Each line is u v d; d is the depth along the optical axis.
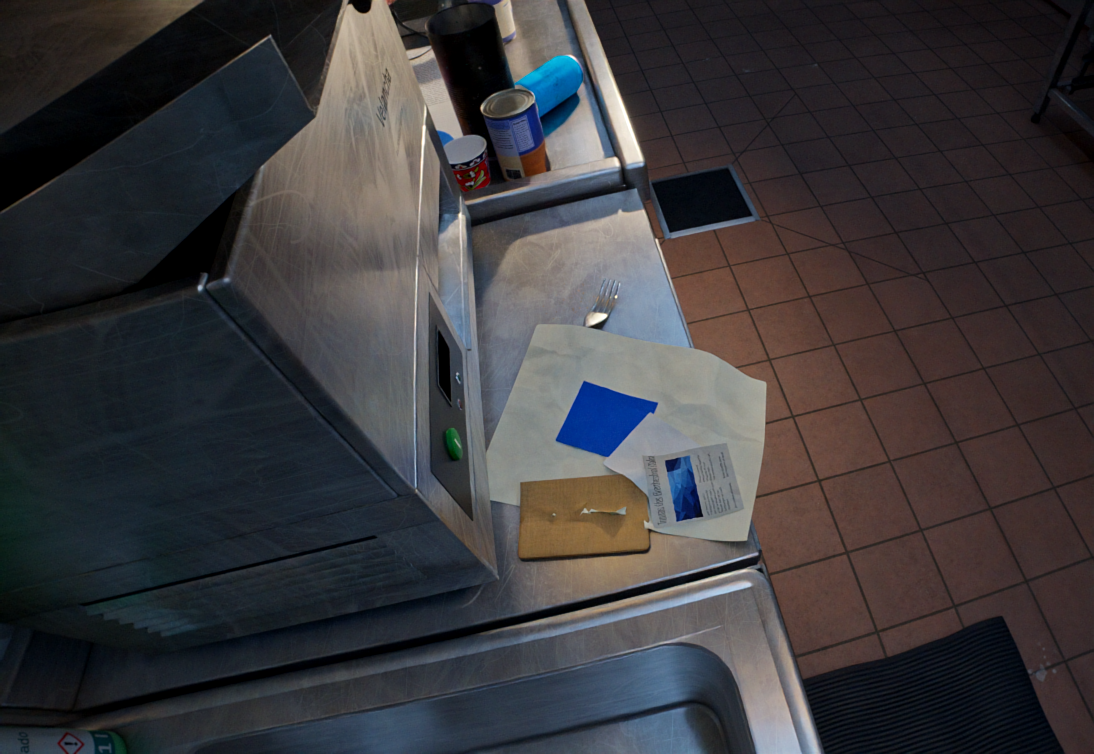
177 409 0.263
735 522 0.560
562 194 0.827
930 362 1.705
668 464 0.601
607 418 0.634
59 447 0.263
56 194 0.185
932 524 1.452
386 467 0.345
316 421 0.297
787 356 1.750
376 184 0.419
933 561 1.403
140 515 0.323
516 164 0.827
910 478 1.522
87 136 0.264
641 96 2.560
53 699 0.491
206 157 0.188
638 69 2.697
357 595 0.483
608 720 0.743
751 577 0.526
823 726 1.226
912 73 2.554
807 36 2.785
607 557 0.557
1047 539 1.403
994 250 1.928
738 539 0.547
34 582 0.354
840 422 1.623
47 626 0.407
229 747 0.499
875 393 1.663
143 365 0.237
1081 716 1.186
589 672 0.518
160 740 0.478
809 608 1.372
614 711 0.700
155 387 0.249
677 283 1.932
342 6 0.237
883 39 2.739
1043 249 1.919
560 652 0.505
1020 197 2.065
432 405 0.448
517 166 0.830
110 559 0.353
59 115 0.254
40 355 0.220
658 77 2.642
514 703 0.558
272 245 0.256
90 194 0.187
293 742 0.528
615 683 0.575
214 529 0.354
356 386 0.320
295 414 0.288
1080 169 2.138
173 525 0.339
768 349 1.768
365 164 0.403
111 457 0.278
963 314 1.790
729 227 2.056
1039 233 1.961
